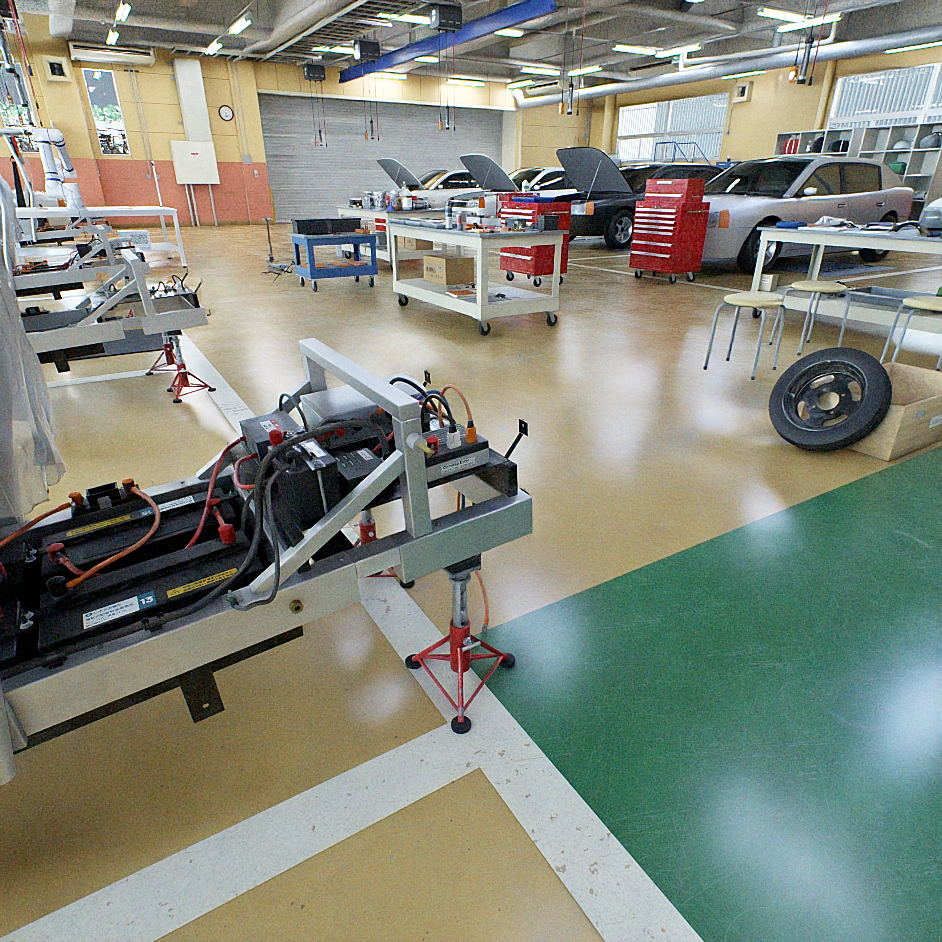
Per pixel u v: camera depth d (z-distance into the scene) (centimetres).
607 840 109.8
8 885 103.2
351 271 661.7
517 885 103.0
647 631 160.8
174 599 107.0
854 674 147.0
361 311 558.4
